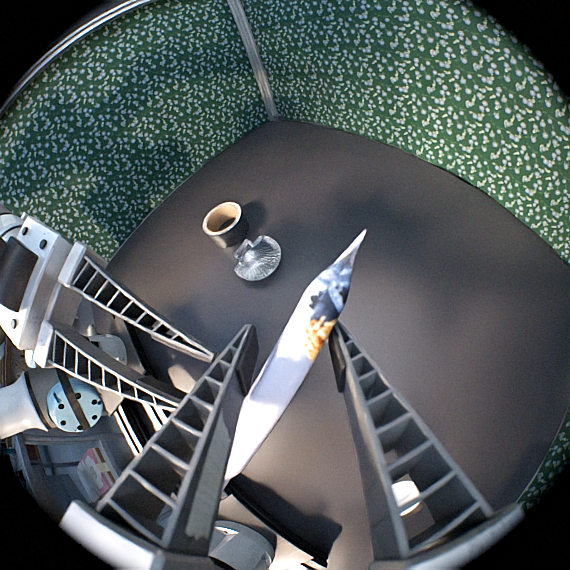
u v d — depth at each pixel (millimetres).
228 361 77
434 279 319
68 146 276
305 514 200
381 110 415
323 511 198
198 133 562
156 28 206
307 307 78
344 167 483
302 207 451
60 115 202
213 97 499
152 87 350
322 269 377
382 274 347
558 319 194
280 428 279
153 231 558
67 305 81
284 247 416
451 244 336
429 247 345
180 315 406
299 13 248
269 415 71
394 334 302
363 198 426
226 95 524
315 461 244
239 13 278
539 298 231
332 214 425
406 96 333
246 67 480
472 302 283
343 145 528
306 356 74
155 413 289
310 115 604
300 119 644
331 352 89
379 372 57
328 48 326
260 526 169
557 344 177
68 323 88
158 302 436
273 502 220
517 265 275
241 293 394
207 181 594
